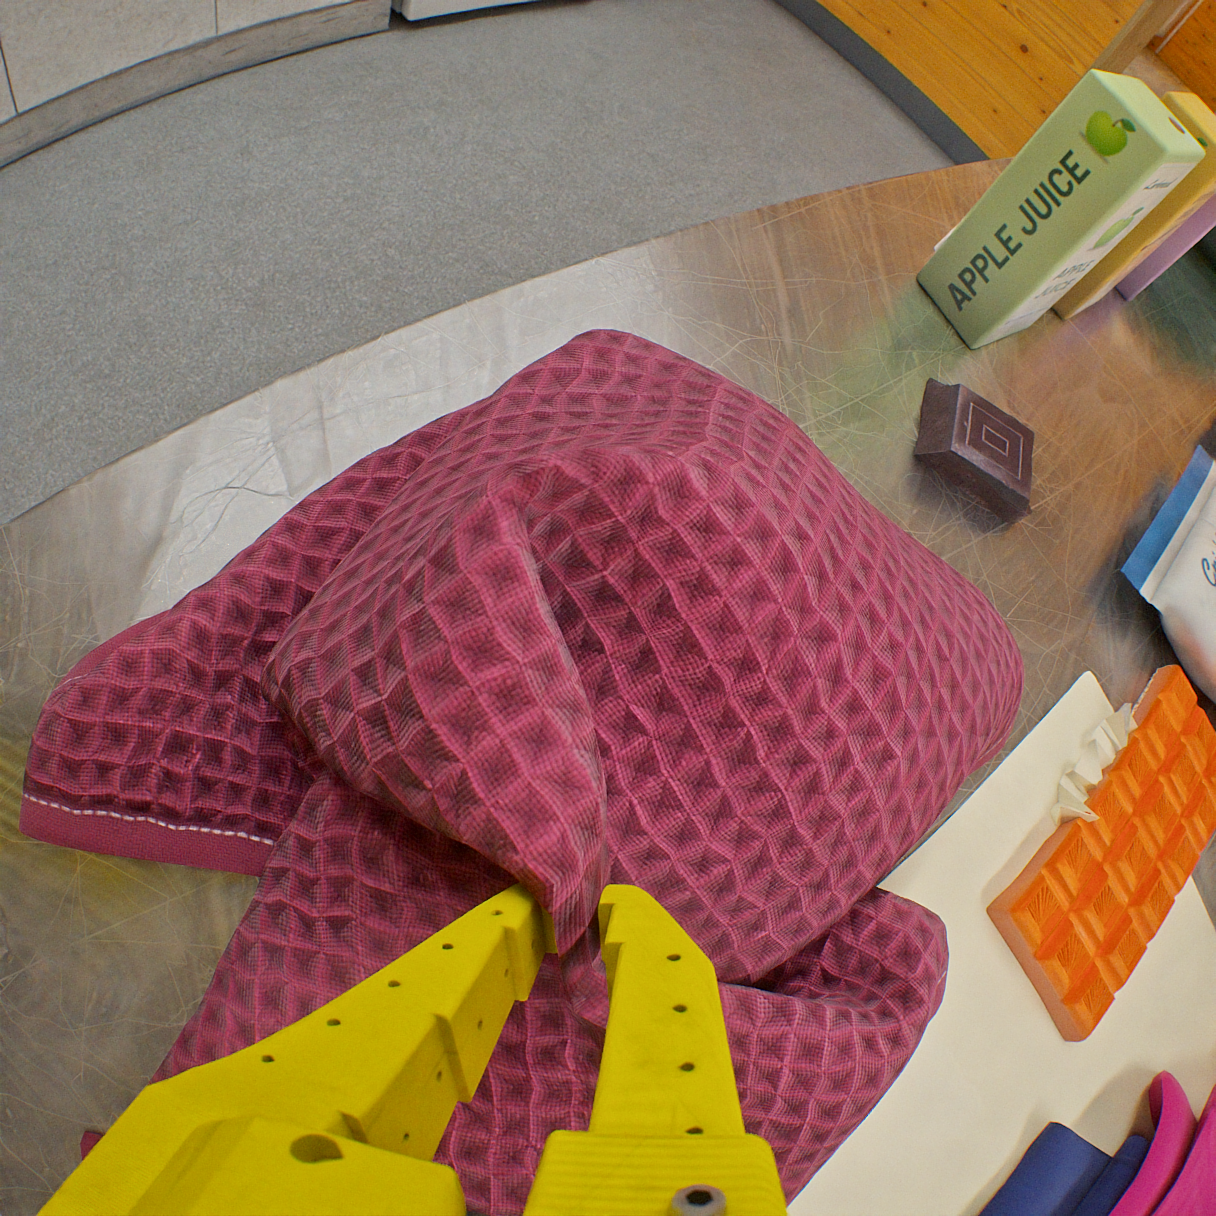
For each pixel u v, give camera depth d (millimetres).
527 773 110
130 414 1100
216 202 1267
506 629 113
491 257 1364
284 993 132
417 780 115
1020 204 229
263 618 171
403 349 218
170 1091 62
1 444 1023
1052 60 1488
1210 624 235
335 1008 85
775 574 140
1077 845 207
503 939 103
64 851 152
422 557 124
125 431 1089
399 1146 74
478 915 106
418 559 124
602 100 1608
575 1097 129
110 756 145
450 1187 50
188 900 158
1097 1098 193
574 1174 51
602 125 1573
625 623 139
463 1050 88
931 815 171
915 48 1788
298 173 1332
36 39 941
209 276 1213
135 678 150
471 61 1562
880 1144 175
